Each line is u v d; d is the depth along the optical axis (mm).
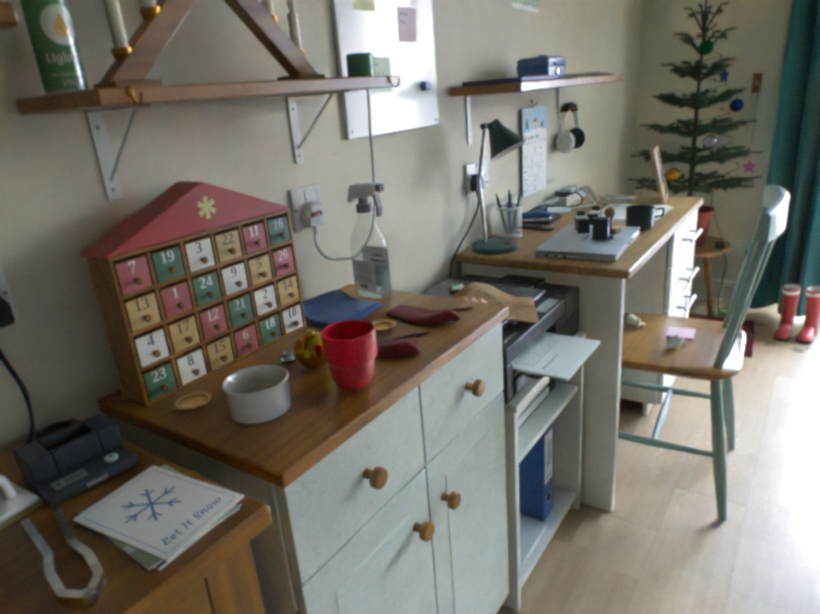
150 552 579
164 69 941
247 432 790
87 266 840
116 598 536
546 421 1473
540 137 2155
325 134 1259
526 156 2077
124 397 910
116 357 881
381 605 936
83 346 893
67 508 666
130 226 853
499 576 1343
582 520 1727
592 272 1530
